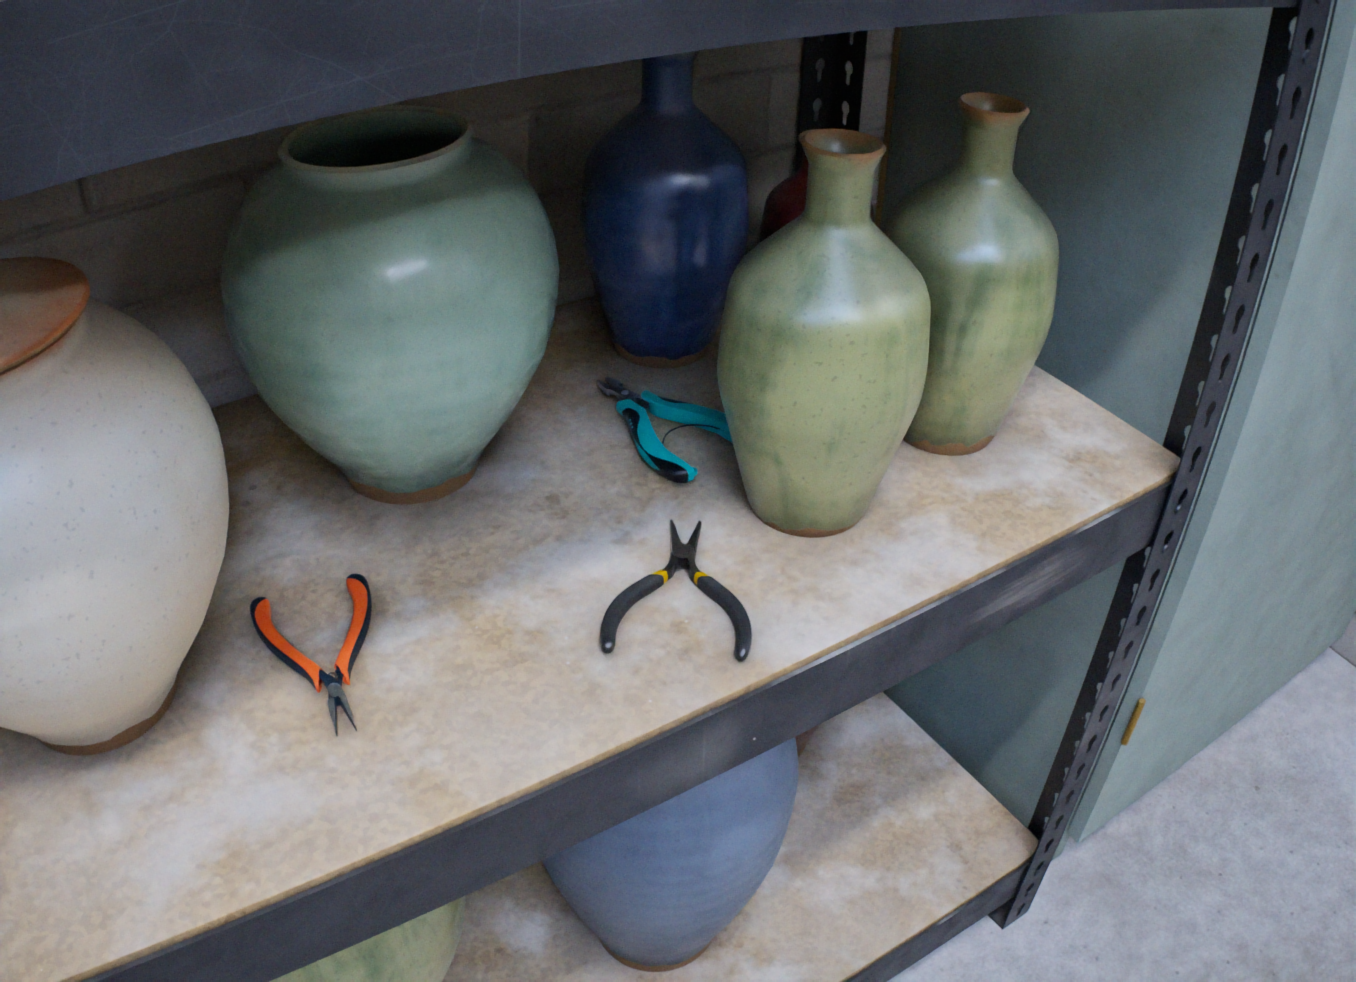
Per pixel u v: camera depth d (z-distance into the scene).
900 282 0.612
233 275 0.606
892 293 0.607
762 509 0.707
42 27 0.258
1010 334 0.699
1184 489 0.781
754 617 0.650
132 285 0.743
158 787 0.537
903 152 1.042
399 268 0.580
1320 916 1.107
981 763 1.246
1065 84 0.851
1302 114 0.614
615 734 0.579
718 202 0.775
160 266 0.748
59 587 0.428
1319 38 0.583
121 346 0.469
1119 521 0.753
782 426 0.637
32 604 0.424
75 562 0.430
